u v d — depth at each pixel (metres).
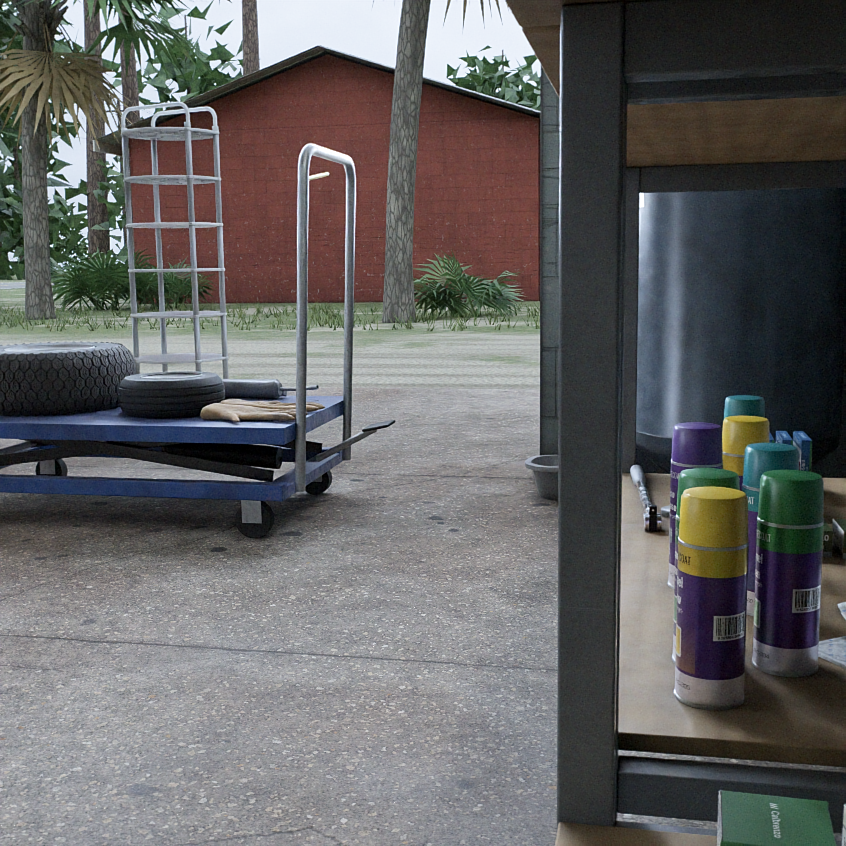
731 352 2.420
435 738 1.518
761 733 0.997
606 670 0.824
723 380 2.434
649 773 0.961
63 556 2.496
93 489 2.699
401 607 2.094
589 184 0.773
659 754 1.459
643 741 1.000
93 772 1.431
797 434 2.015
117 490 2.686
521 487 3.178
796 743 0.975
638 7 0.752
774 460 1.286
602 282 0.782
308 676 1.752
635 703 1.068
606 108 0.763
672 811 0.959
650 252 2.521
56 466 3.275
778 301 2.392
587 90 0.764
